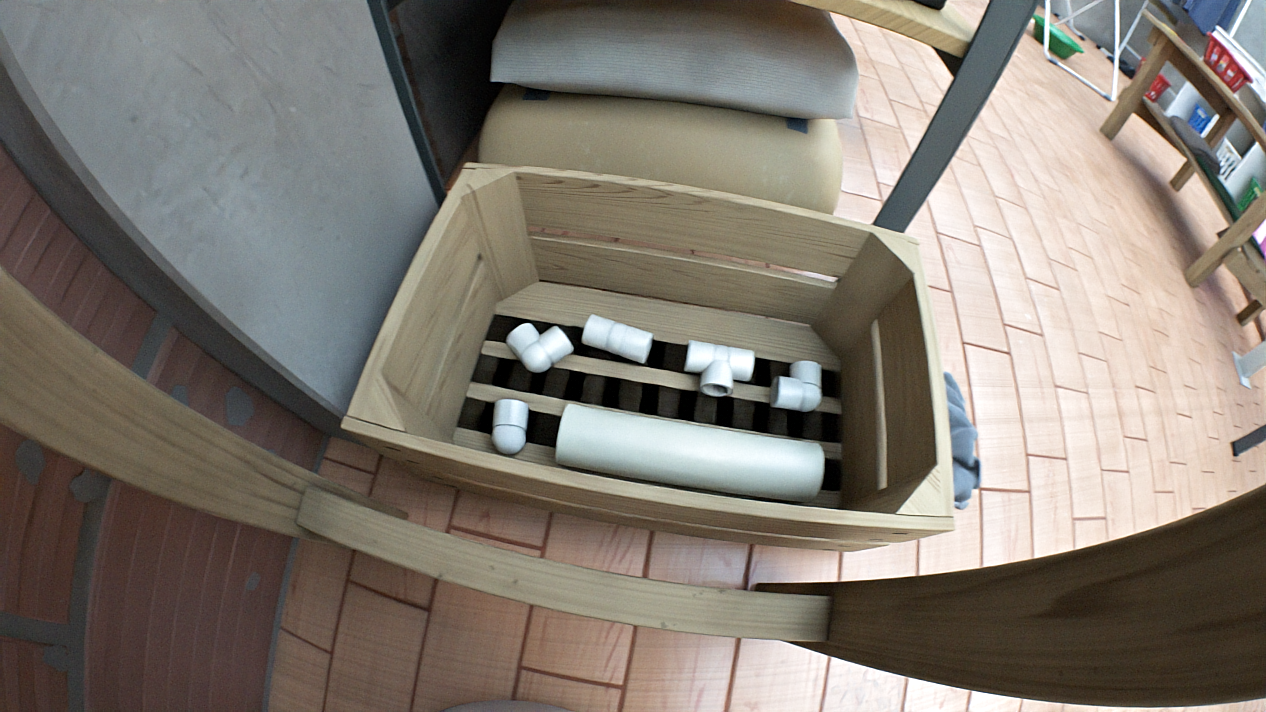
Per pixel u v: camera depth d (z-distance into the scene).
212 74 0.119
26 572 0.064
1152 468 0.367
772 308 0.424
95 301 0.125
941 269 0.494
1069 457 0.382
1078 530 0.340
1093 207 0.620
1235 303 0.583
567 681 0.296
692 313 0.439
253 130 0.156
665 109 0.412
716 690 0.295
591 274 0.427
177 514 0.190
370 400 0.238
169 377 0.186
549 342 0.389
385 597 0.316
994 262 0.509
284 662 0.274
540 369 0.390
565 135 0.431
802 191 0.431
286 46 0.155
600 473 0.367
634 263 0.402
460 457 0.228
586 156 0.442
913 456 0.261
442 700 0.280
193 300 0.148
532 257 0.417
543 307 0.436
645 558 0.345
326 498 0.211
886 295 0.330
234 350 0.202
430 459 0.245
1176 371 0.445
